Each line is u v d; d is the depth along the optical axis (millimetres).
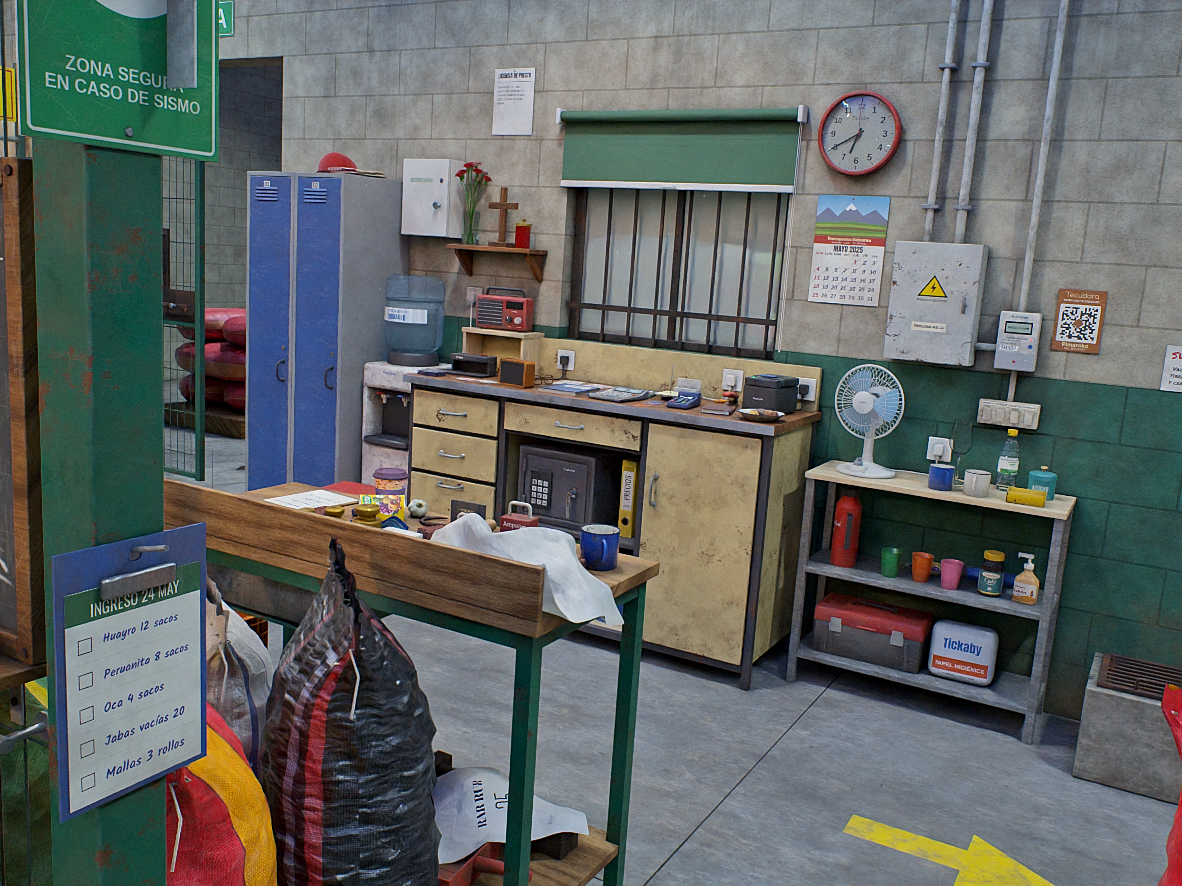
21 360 995
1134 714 3151
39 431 1018
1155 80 3343
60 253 925
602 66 4309
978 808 3027
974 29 3590
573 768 3105
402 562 1984
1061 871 2727
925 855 2760
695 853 2698
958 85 3637
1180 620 3495
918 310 3684
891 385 3878
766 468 3618
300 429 4793
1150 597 3531
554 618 1895
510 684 3681
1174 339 3404
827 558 3918
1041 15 3483
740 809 2933
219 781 1379
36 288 949
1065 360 3574
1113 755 3194
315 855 1616
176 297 6102
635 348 4353
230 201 10980
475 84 4628
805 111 3884
